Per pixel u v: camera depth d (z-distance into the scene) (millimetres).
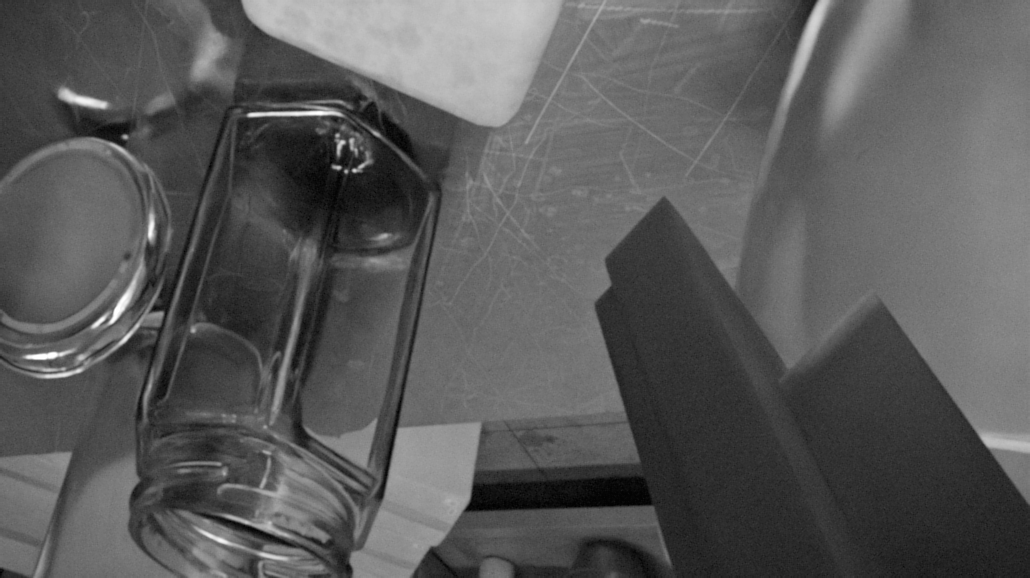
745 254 229
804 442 58
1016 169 194
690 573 50
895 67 213
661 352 60
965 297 183
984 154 196
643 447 58
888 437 56
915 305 186
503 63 261
